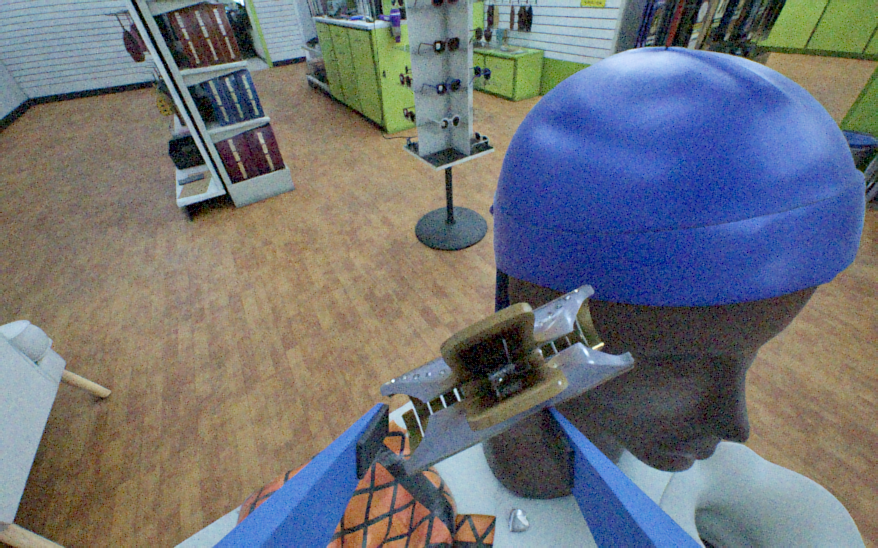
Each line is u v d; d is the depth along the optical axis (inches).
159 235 95.60
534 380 3.89
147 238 94.82
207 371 60.20
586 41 141.25
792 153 4.93
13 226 104.60
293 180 116.41
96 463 49.63
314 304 70.95
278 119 171.16
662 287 5.55
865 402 48.90
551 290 7.48
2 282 83.78
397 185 108.15
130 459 49.67
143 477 47.69
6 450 39.10
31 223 105.35
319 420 52.14
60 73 224.94
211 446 50.22
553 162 6.73
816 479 42.37
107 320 71.53
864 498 40.70
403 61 131.67
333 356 60.86
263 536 2.06
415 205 98.11
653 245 5.42
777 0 137.98
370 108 145.73
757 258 4.99
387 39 124.76
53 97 228.29
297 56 286.60
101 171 133.90
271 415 53.23
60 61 222.52
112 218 104.74
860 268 68.24
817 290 64.74
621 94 6.02
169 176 126.34
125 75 240.11
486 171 111.36
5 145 165.38
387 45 125.77
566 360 4.36
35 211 111.26
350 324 66.21
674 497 10.47
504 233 8.55
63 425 54.47
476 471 15.05
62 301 77.04
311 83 220.35
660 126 5.43
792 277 5.07
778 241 4.91
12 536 37.31
